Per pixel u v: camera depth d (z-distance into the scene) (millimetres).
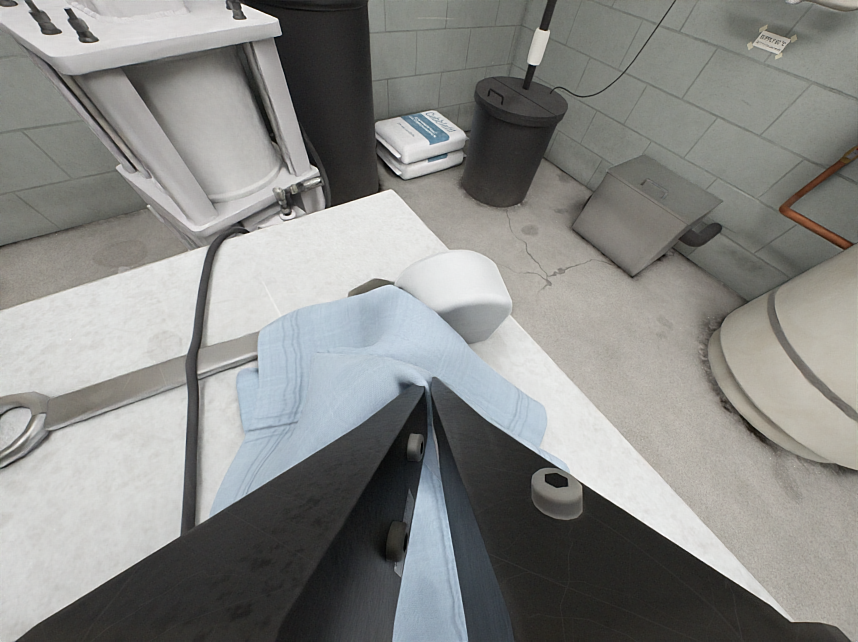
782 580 866
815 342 905
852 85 1008
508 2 1687
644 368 1227
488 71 1951
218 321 186
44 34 465
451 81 1850
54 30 468
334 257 226
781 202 1276
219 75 632
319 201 1010
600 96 1664
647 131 1558
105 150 1184
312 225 243
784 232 1309
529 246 1571
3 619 108
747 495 990
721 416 1144
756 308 1138
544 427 162
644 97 1503
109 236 1295
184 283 198
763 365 1038
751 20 1121
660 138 1526
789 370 967
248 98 726
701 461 1038
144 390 153
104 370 162
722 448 1072
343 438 54
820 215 1201
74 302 182
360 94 1185
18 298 1086
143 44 488
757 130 1238
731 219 1440
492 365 190
